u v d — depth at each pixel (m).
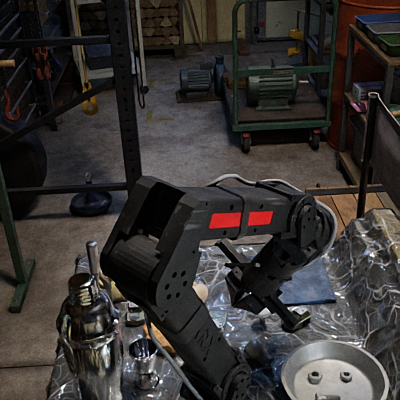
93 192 3.142
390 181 1.453
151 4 5.213
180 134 3.995
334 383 0.896
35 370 2.205
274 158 3.636
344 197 2.344
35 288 2.625
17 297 2.521
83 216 3.133
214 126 4.089
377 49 2.672
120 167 3.607
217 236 0.650
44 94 4.079
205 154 3.718
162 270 0.573
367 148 1.617
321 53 3.995
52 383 0.943
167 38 5.372
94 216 3.129
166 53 5.610
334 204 2.314
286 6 5.656
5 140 2.773
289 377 0.895
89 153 3.792
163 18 5.290
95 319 0.778
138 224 0.641
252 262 0.868
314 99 3.872
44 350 2.293
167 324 0.644
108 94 4.710
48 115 2.721
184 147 3.817
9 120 2.836
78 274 0.788
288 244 0.820
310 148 3.737
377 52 2.647
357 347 0.922
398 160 1.382
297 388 0.889
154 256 0.587
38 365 2.228
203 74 4.457
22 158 2.925
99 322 0.782
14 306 2.472
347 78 3.182
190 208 0.578
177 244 0.573
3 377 2.181
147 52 5.661
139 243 0.606
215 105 4.424
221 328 1.013
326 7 3.842
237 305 0.942
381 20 3.012
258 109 3.729
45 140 3.991
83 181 3.469
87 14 5.220
